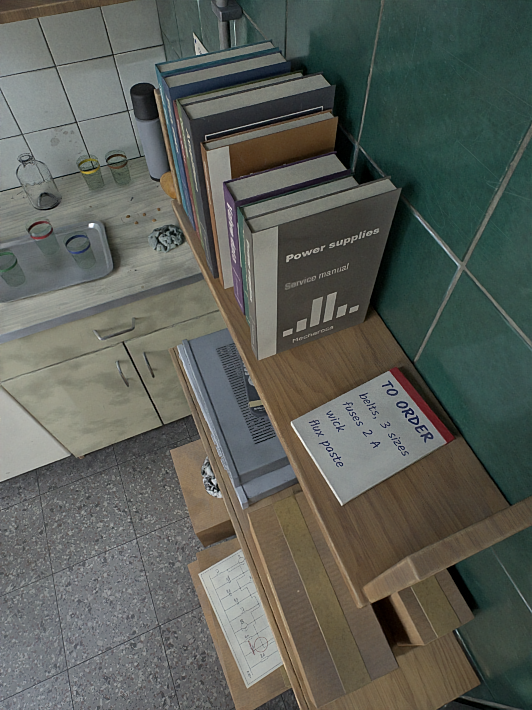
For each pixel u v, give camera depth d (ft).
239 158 1.591
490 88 1.105
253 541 2.681
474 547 0.998
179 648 4.999
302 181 1.573
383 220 1.506
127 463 6.081
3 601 5.246
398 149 1.511
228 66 1.810
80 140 4.566
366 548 1.520
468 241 1.350
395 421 1.724
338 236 1.480
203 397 2.798
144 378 5.102
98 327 4.175
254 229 1.336
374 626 2.115
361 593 1.451
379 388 1.798
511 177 1.134
